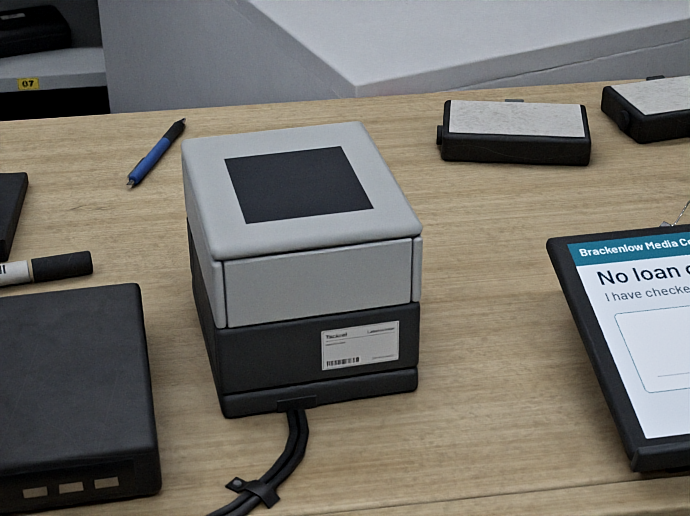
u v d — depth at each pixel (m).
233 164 0.815
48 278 0.930
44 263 0.925
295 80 1.359
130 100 2.035
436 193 1.048
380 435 0.776
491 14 1.383
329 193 0.779
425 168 1.088
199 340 0.866
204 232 0.748
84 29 2.549
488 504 0.722
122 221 1.011
